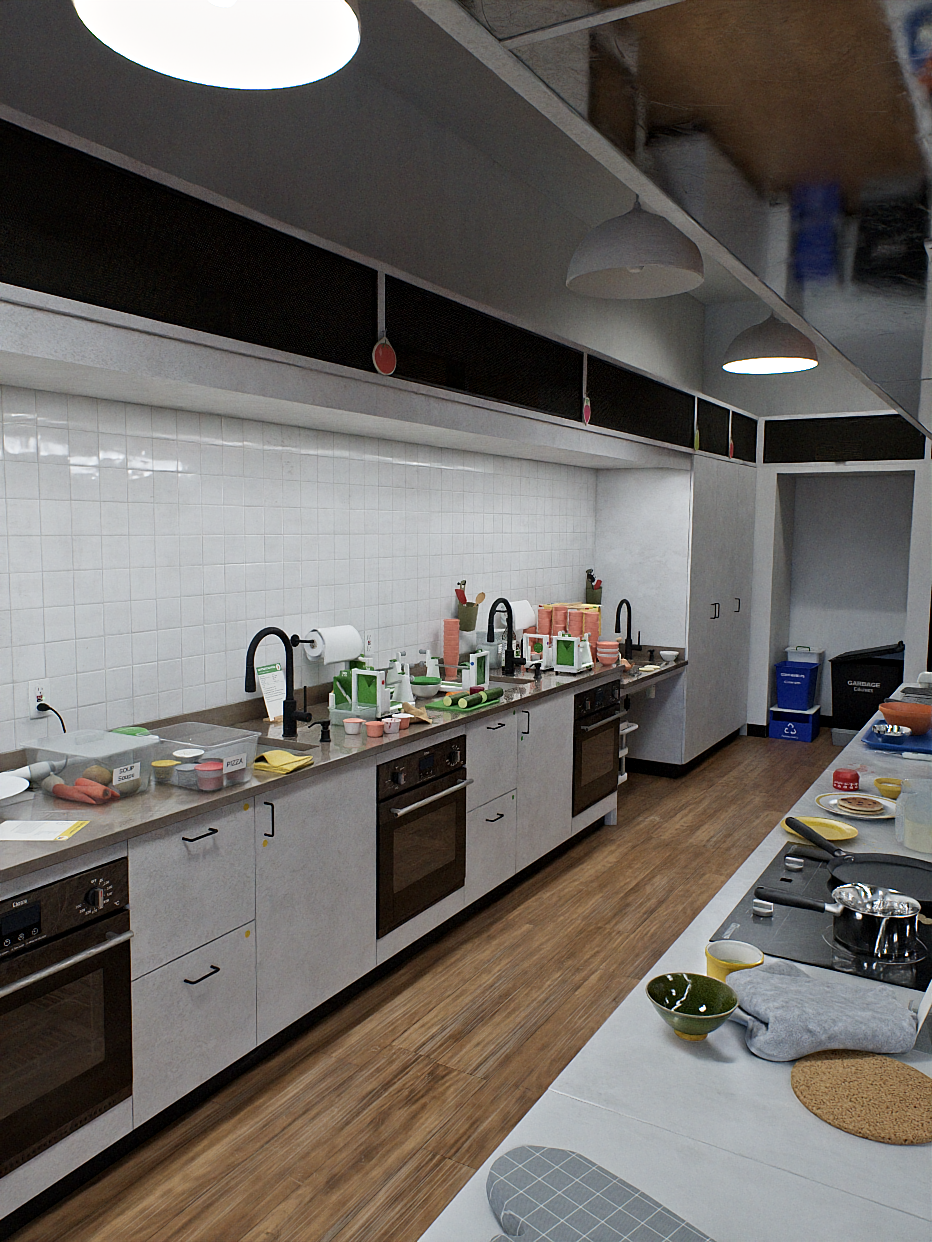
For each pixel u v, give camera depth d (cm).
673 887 447.4
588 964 368.2
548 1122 116.8
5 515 279.4
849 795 253.7
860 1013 134.9
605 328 648.5
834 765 292.8
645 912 418.1
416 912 361.2
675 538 625.9
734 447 698.2
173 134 324.3
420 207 451.7
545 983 352.7
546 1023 324.6
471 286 495.5
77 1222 232.5
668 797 595.3
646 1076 126.7
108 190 225.6
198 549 344.2
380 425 377.1
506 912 416.4
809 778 644.5
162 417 326.7
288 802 295.2
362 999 339.6
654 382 545.0
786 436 741.0
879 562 779.3
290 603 388.6
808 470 734.3
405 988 347.8
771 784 628.3
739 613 734.5
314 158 385.7
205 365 255.9
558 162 510.4
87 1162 246.0
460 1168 252.0
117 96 304.6
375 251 423.7
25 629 287.1
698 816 557.1
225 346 258.7
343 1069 296.4
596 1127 115.9
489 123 462.1
